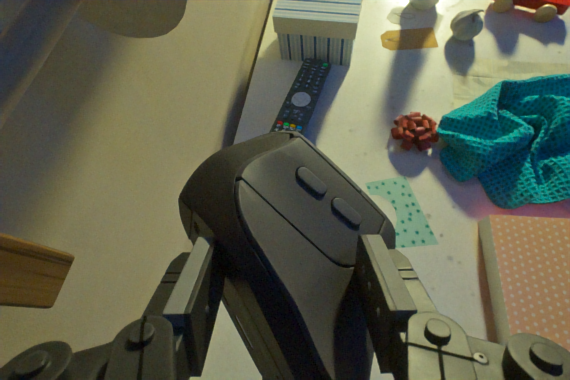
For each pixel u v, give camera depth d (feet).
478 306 1.264
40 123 0.647
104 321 0.907
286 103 1.672
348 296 0.366
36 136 0.642
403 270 0.319
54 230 0.708
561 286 1.184
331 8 1.616
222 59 1.528
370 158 1.575
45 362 0.205
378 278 0.286
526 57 1.765
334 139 1.636
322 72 1.740
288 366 0.296
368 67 1.820
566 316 1.143
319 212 0.397
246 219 0.319
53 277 0.342
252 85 1.828
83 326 0.829
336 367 0.309
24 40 0.340
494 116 1.473
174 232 1.255
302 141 0.442
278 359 0.319
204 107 1.395
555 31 1.826
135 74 0.916
